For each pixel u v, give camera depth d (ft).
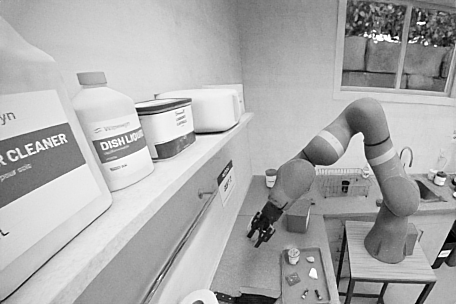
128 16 1.373
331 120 5.637
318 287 2.895
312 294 2.791
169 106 1.242
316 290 2.801
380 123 2.406
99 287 1.154
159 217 1.851
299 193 2.322
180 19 2.107
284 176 2.278
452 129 5.984
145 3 1.538
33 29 0.763
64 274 0.493
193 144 1.647
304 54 4.818
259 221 2.400
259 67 4.884
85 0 1.013
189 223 2.427
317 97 5.324
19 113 0.451
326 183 5.891
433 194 5.492
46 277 0.475
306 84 5.153
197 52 2.575
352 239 3.669
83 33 1.035
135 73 1.511
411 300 5.476
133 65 1.481
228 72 3.890
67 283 0.473
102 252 0.600
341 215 4.618
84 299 1.040
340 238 4.964
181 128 1.429
